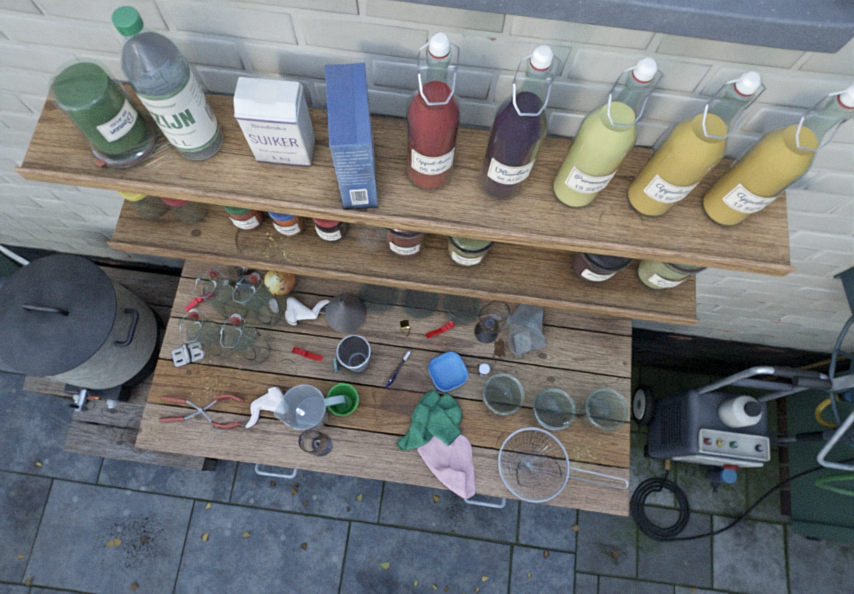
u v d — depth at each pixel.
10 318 1.609
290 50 0.892
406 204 0.961
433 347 1.645
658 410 2.307
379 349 1.641
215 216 1.298
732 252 0.943
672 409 2.185
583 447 1.570
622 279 1.267
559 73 0.860
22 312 1.610
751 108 0.876
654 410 2.345
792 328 1.801
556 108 0.939
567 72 0.859
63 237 1.904
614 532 2.333
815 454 2.191
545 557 2.300
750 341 1.985
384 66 0.896
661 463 2.415
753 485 2.393
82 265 1.671
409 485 2.374
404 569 2.282
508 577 2.281
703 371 2.481
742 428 2.026
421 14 0.787
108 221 1.705
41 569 2.263
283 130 0.875
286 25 0.841
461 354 1.647
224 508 2.339
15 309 1.614
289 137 0.892
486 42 0.820
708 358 2.267
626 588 2.273
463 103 0.957
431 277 1.263
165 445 1.557
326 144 0.992
